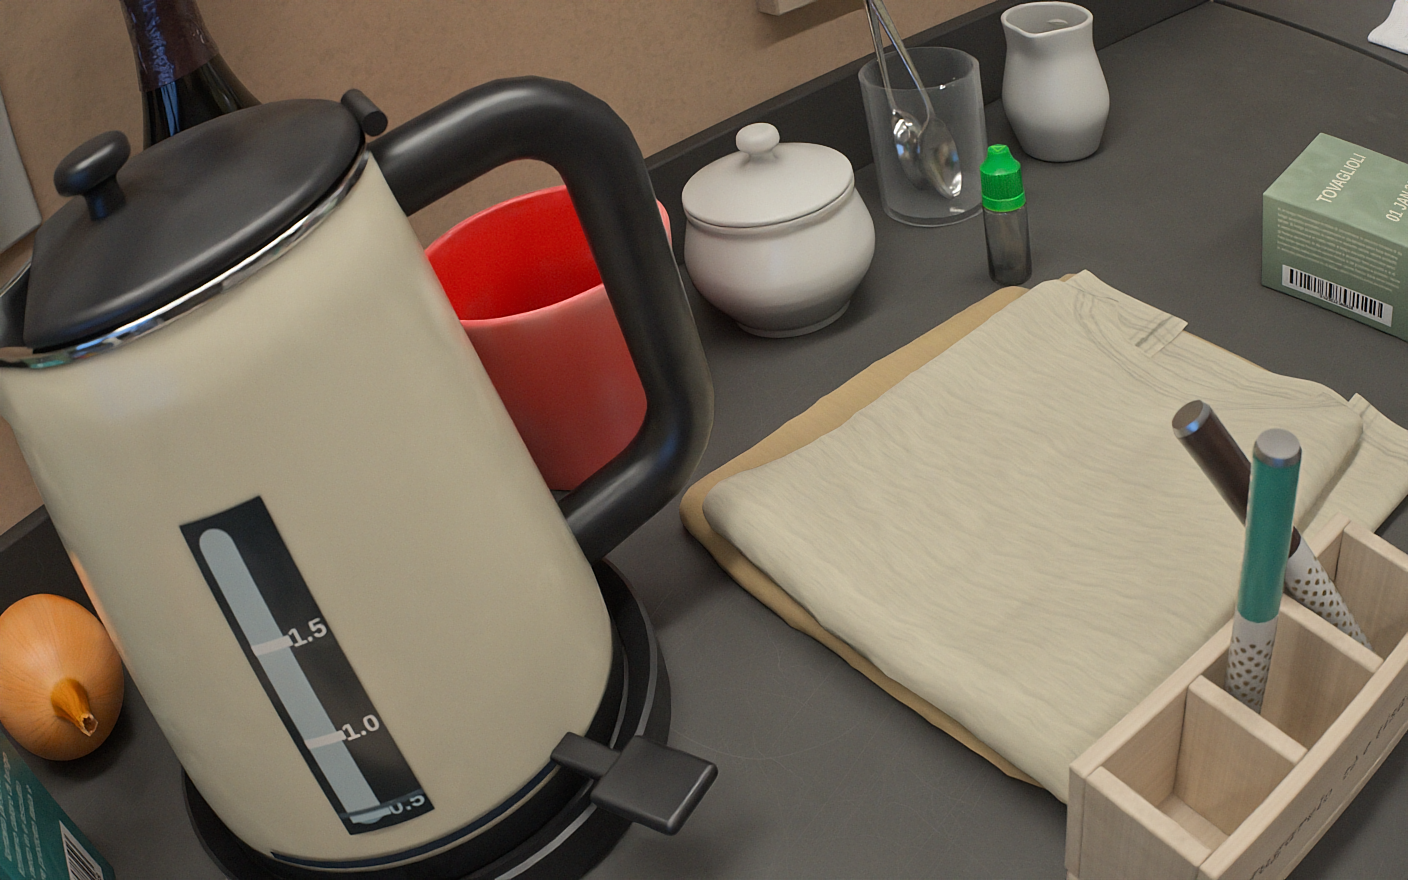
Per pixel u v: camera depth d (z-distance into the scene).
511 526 0.339
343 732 0.312
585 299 0.447
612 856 0.371
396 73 0.522
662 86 0.610
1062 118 0.629
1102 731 0.342
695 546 0.475
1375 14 0.792
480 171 0.326
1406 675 0.292
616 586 0.436
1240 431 0.425
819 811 0.370
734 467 0.476
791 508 0.432
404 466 0.301
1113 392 0.472
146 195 0.279
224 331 0.259
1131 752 0.297
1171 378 0.483
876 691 0.402
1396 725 0.313
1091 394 0.471
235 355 0.262
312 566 0.290
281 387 0.271
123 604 0.295
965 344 0.498
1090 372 0.483
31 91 0.414
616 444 0.500
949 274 0.588
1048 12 0.642
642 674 0.401
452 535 0.316
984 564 0.416
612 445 0.499
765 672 0.419
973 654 0.372
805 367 0.552
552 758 0.356
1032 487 0.437
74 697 0.404
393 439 0.297
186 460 0.267
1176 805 0.327
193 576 0.282
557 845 0.352
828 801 0.372
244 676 0.300
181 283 0.249
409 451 0.302
